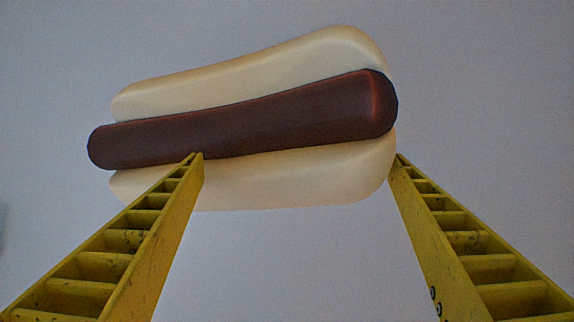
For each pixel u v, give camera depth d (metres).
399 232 0.409
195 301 0.409
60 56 0.395
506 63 0.402
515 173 0.408
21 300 0.079
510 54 0.402
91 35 0.394
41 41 0.394
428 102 0.403
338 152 0.142
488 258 0.095
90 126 0.399
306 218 0.407
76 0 0.392
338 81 0.141
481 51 0.401
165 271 0.116
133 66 0.397
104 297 0.086
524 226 0.411
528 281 0.086
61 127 0.398
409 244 0.409
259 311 0.410
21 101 0.396
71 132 0.399
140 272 0.096
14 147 0.398
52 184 0.401
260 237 0.407
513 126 0.406
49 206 0.402
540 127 0.406
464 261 0.095
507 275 0.097
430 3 0.398
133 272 0.092
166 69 0.398
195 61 0.398
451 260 0.096
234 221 0.406
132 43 0.396
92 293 0.086
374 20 0.398
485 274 0.097
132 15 0.394
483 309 0.078
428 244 0.114
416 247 0.126
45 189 0.401
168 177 0.144
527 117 0.405
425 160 0.406
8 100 0.396
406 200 0.139
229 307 0.410
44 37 0.393
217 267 0.407
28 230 0.403
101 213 0.403
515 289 0.084
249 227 0.406
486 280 0.097
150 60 0.397
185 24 0.396
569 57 0.403
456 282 0.091
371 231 0.408
